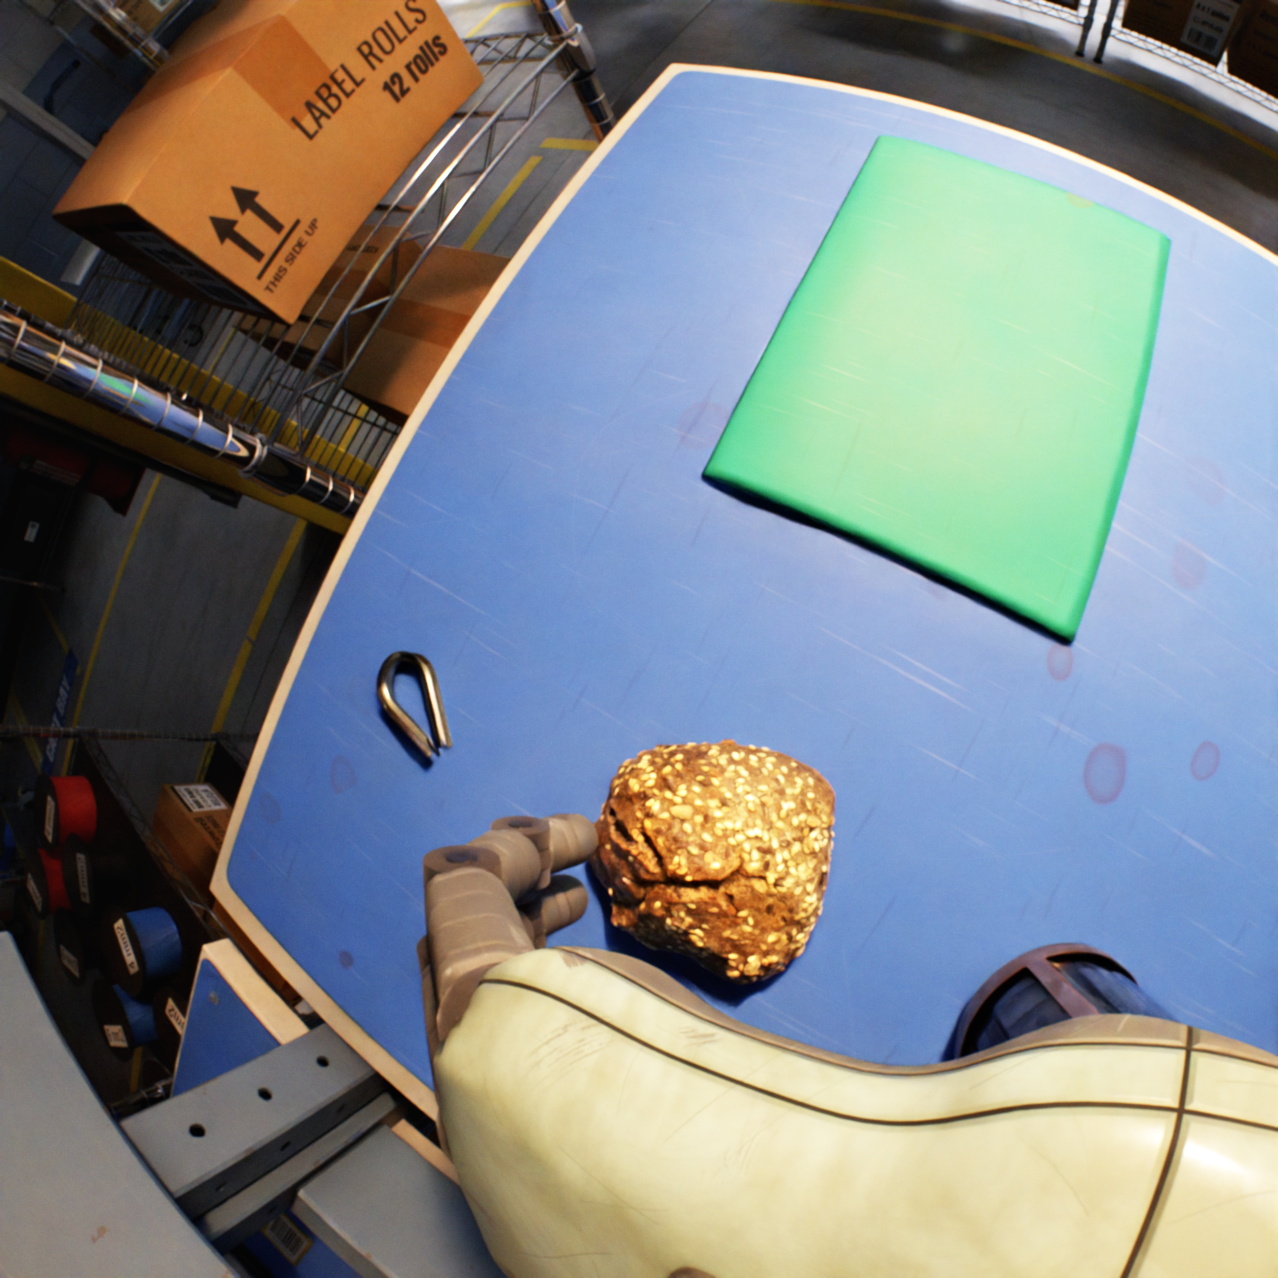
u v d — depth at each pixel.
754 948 0.237
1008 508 0.250
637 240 0.328
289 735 0.356
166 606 1.770
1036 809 0.236
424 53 0.298
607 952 0.083
